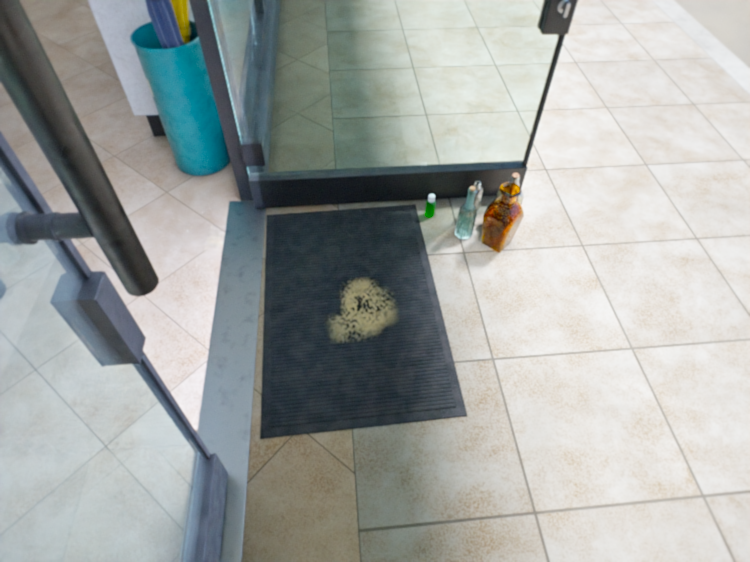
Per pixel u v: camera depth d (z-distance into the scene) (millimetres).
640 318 1489
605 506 1151
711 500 1163
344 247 1645
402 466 1201
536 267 1610
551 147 2019
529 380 1353
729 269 1618
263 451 1219
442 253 1643
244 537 1098
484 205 1794
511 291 1546
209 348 1398
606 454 1228
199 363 1370
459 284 1561
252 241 1660
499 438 1249
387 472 1192
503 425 1271
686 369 1382
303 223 1713
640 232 1719
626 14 2823
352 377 1344
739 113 2199
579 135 2075
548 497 1162
